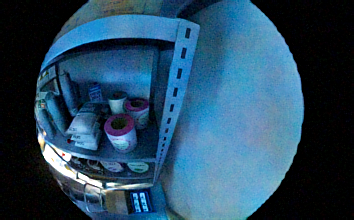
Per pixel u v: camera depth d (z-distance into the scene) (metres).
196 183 0.290
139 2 0.086
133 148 0.338
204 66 0.277
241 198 0.084
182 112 0.469
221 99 0.216
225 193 0.140
